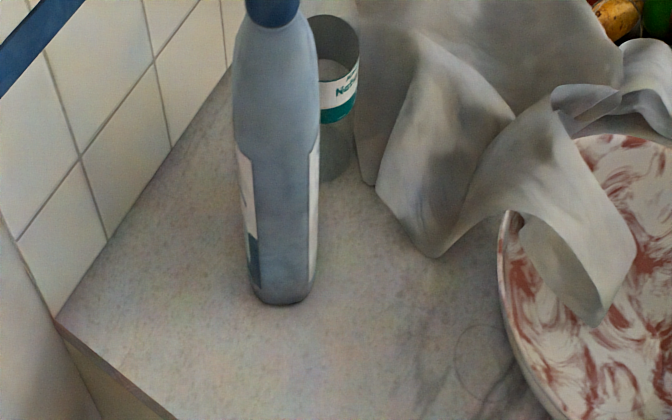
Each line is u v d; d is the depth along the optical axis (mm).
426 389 600
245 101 474
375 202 683
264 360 610
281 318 628
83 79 547
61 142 549
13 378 615
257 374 604
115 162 625
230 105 734
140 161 662
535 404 595
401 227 671
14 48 466
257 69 464
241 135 486
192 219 672
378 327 625
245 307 632
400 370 607
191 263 651
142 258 653
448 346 618
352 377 604
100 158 603
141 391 601
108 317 626
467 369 609
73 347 650
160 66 637
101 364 626
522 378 606
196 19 665
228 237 664
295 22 463
